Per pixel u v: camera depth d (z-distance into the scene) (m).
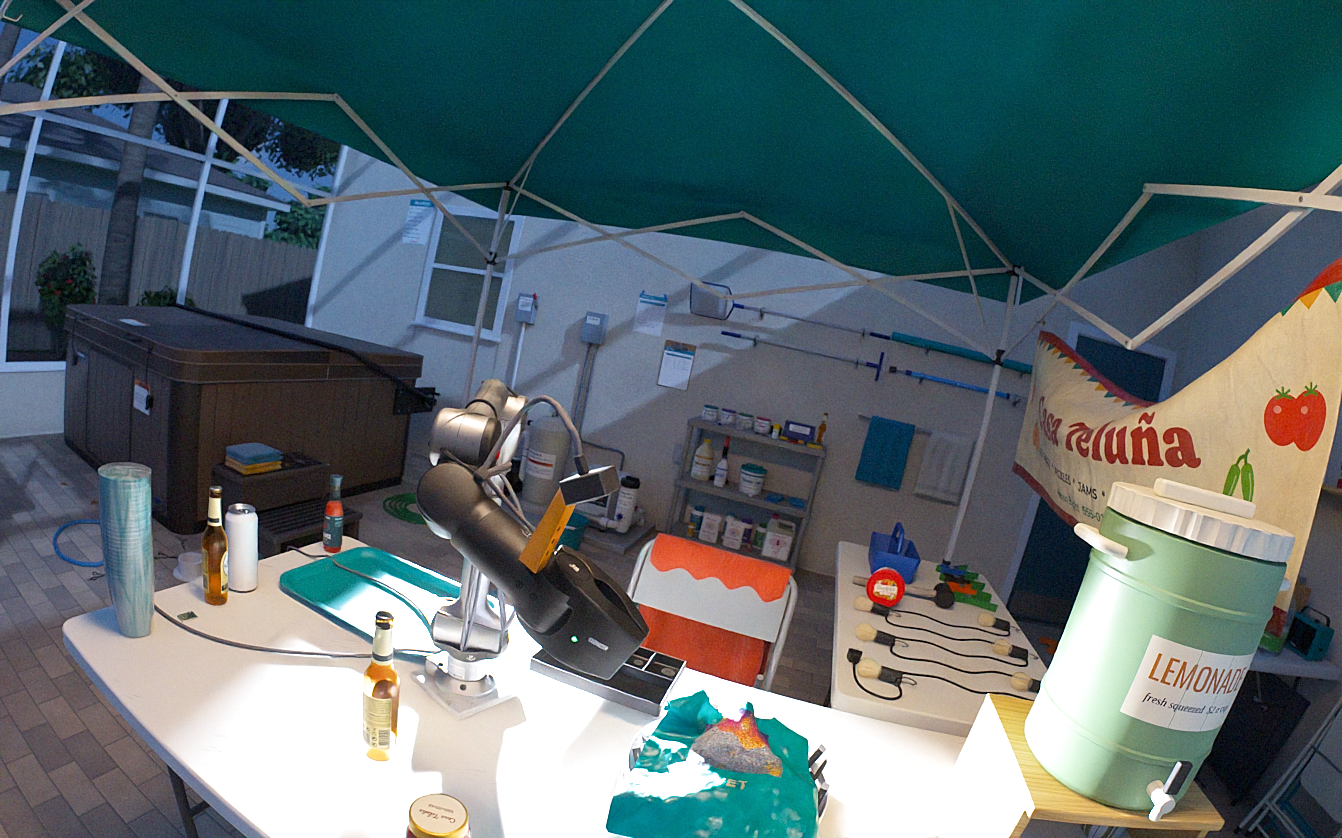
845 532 3.997
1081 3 0.904
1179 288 3.264
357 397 3.382
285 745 0.622
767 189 2.838
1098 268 1.796
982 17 1.167
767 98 2.183
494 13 1.758
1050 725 0.664
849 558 2.064
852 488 3.970
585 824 0.655
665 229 3.272
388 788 0.620
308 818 0.521
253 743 0.600
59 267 4.084
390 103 2.261
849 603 1.629
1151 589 0.571
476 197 3.264
